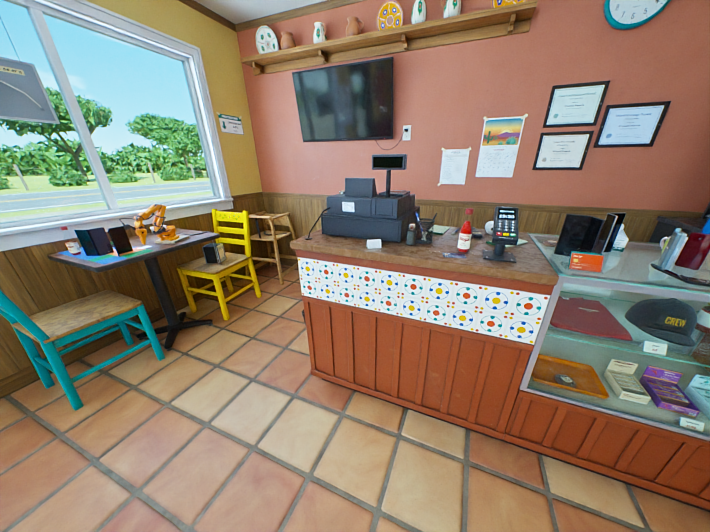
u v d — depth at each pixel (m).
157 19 1.881
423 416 1.350
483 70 1.882
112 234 1.466
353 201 1.150
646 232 1.876
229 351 1.822
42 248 1.528
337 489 1.053
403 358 1.201
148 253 1.533
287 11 2.224
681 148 1.656
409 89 2.104
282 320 2.183
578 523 0.948
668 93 1.590
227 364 1.705
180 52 2.049
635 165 1.767
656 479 0.948
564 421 1.008
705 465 0.870
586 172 1.879
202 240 1.834
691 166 1.669
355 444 1.217
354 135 2.358
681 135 1.635
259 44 2.386
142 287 2.045
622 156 1.774
